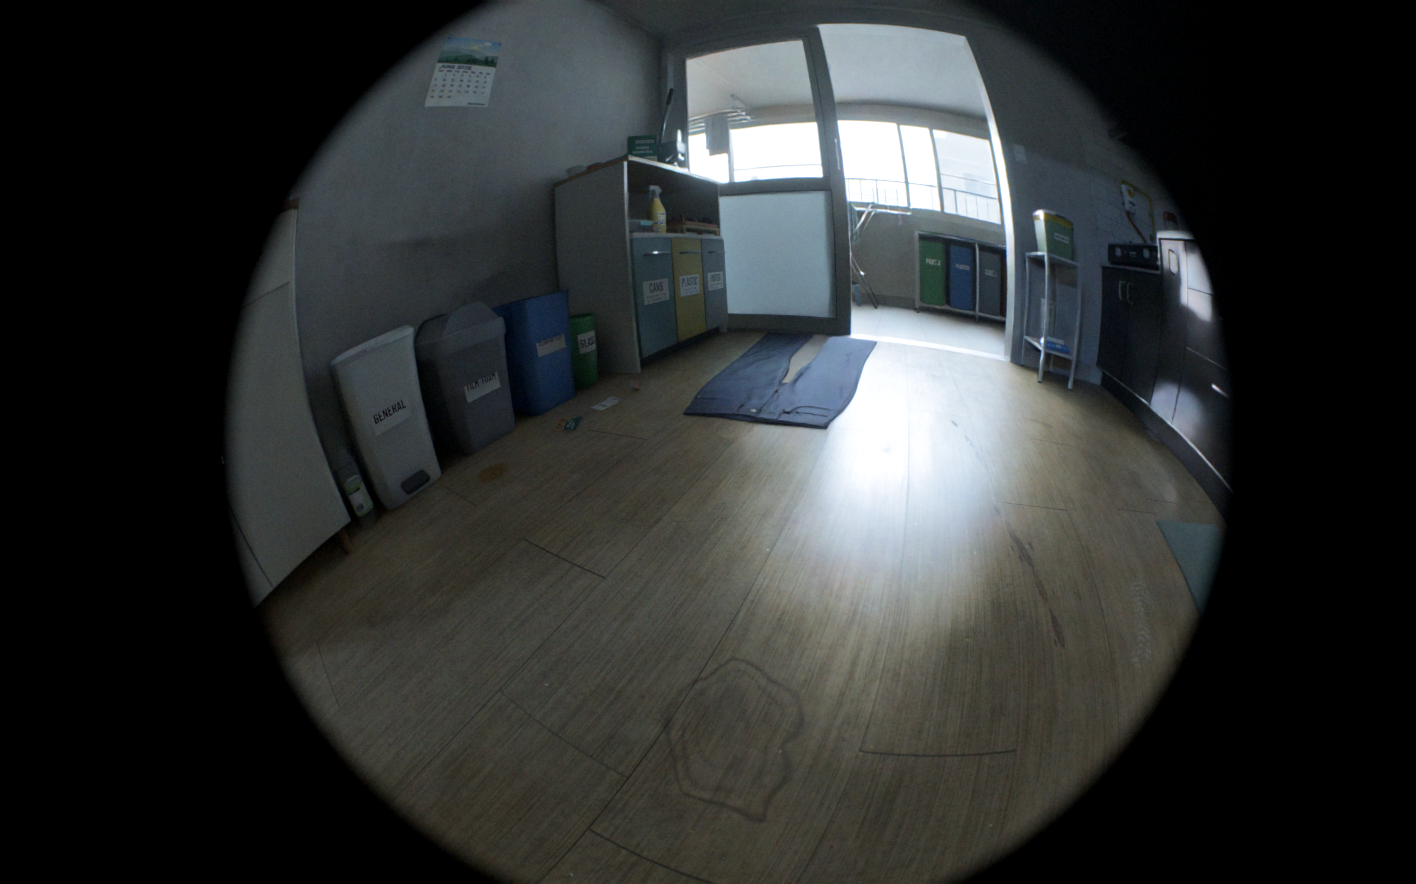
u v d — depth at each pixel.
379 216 0.552
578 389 1.299
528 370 1.019
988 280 2.534
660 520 0.624
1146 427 0.786
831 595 0.458
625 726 0.292
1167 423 0.622
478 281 1.035
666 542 0.574
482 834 0.109
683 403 1.101
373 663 0.259
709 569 0.518
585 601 0.459
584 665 0.363
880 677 0.331
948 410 0.981
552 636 0.398
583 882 0.095
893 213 2.911
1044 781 0.118
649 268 1.324
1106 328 1.082
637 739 0.278
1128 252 0.717
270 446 0.235
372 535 0.525
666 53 1.334
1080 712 0.170
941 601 0.414
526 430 0.996
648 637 0.410
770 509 0.639
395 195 0.572
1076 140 0.681
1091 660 0.226
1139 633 0.203
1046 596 0.360
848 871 0.114
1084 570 0.370
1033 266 1.254
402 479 0.643
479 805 0.145
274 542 0.225
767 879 0.120
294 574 0.320
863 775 0.221
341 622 0.292
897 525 0.570
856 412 0.989
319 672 0.174
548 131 1.029
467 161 0.770
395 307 0.743
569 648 0.384
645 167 1.182
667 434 0.921
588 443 0.898
